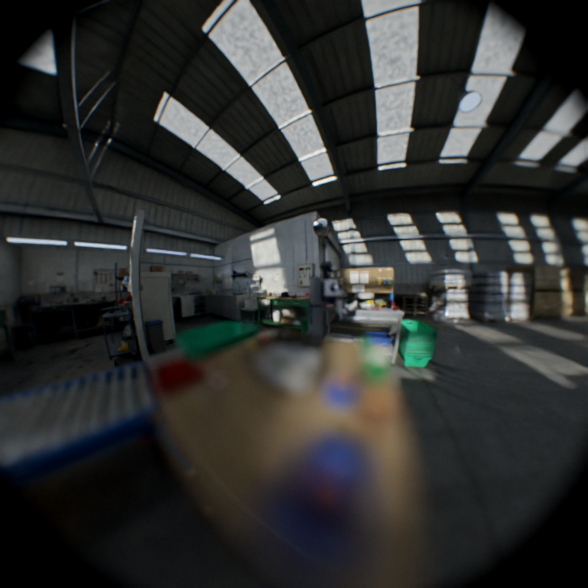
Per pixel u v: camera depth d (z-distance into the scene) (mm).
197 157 3192
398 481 86
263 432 233
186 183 3864
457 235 3216
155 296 1921
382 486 88
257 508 78
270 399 349
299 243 3370
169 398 282
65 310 1075
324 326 3540
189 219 4474
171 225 3879
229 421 254
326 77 1135
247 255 4400
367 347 547
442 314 2945
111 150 1439
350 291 2258
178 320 3901
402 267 4809
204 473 118
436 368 1111
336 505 76
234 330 1259
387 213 4858
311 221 3156
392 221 4830
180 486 264
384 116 1708
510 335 953
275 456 175
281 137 2848
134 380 961
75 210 1199
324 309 1940
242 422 257
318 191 5321
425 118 1293
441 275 3240
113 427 185
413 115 1370
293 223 3425
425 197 3826
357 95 1350
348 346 698
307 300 2674
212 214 5414
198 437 191
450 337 1741
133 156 1991
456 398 616
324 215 6542
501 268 2224
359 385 379
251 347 731
